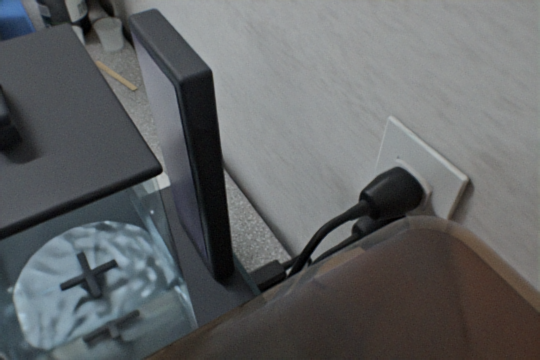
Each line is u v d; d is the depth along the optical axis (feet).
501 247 0.954
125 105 2.572
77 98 0.995
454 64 0.870
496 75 0.802
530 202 0.847
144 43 1.059
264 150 1.858
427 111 0.980
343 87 1.207
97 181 0.844
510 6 0.729
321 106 1.339
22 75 1.050
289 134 1.597
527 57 0.739
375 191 1.042
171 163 1.356
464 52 0.840
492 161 0.885
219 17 1.717
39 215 0.800
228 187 2.179
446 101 0.924
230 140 2.181
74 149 0.897
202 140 1.079
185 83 0.951
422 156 1.024
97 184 0.839
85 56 1.093
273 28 1.402
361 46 1.080
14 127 0.881
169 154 1.327
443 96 0.925
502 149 0.854
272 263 1.717
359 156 1.271
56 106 0.980
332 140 1.362
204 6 1.799
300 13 1.245
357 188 1.349
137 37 1.094
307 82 1.354
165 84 1.035
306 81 1.356
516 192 0.865
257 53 1.563
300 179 1.669
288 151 1.661
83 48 1.117
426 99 0.968
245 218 2.060
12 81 1.036
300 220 1.826
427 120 0.990
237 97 1.881
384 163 1.155
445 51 0.877
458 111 0.907
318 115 1.374
